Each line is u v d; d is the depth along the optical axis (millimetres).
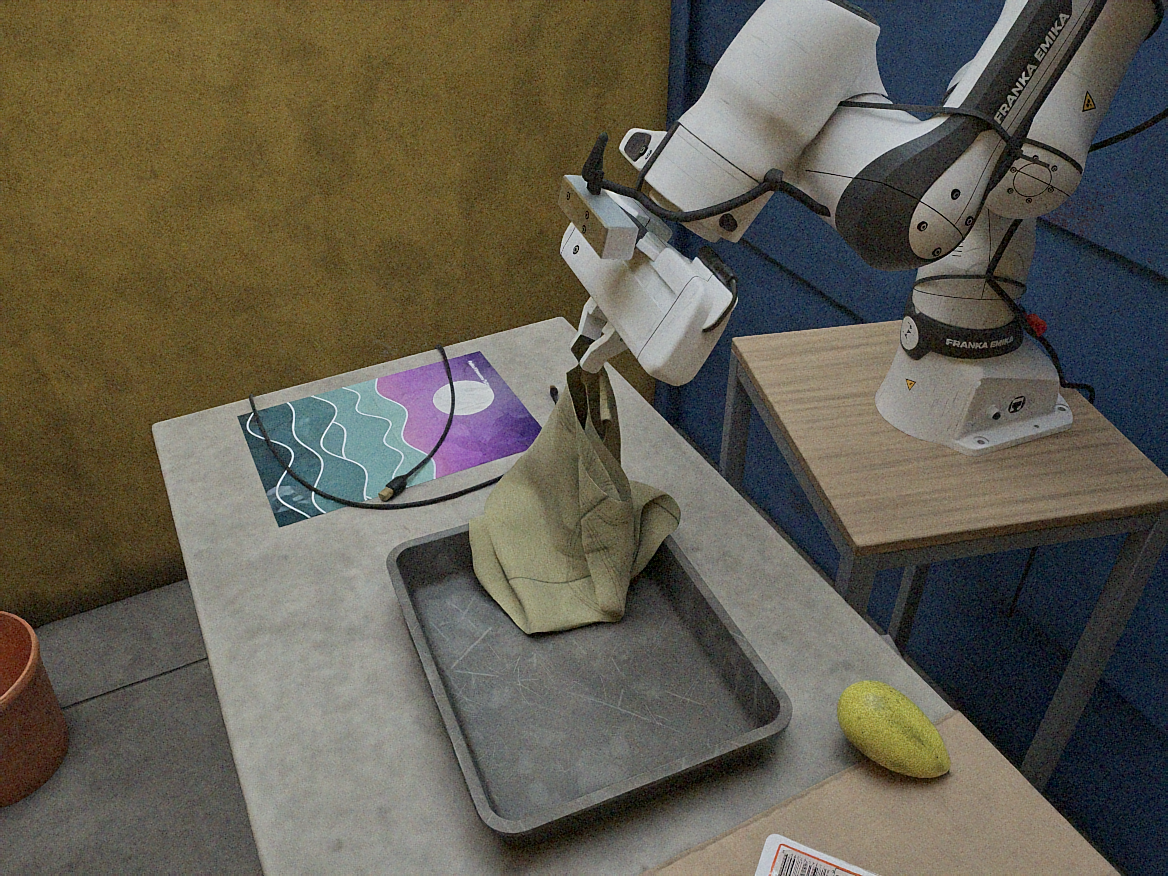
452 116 1781
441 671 774
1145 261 1164
